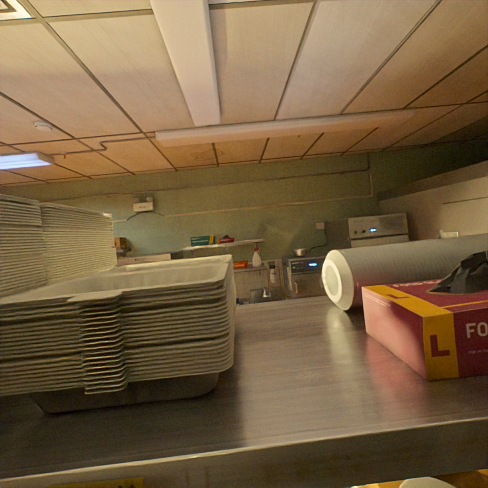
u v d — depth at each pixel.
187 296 0.237
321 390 0.253
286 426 0.211
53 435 0.229
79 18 1.108
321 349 0.337
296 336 0.385
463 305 0.264
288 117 2.309
